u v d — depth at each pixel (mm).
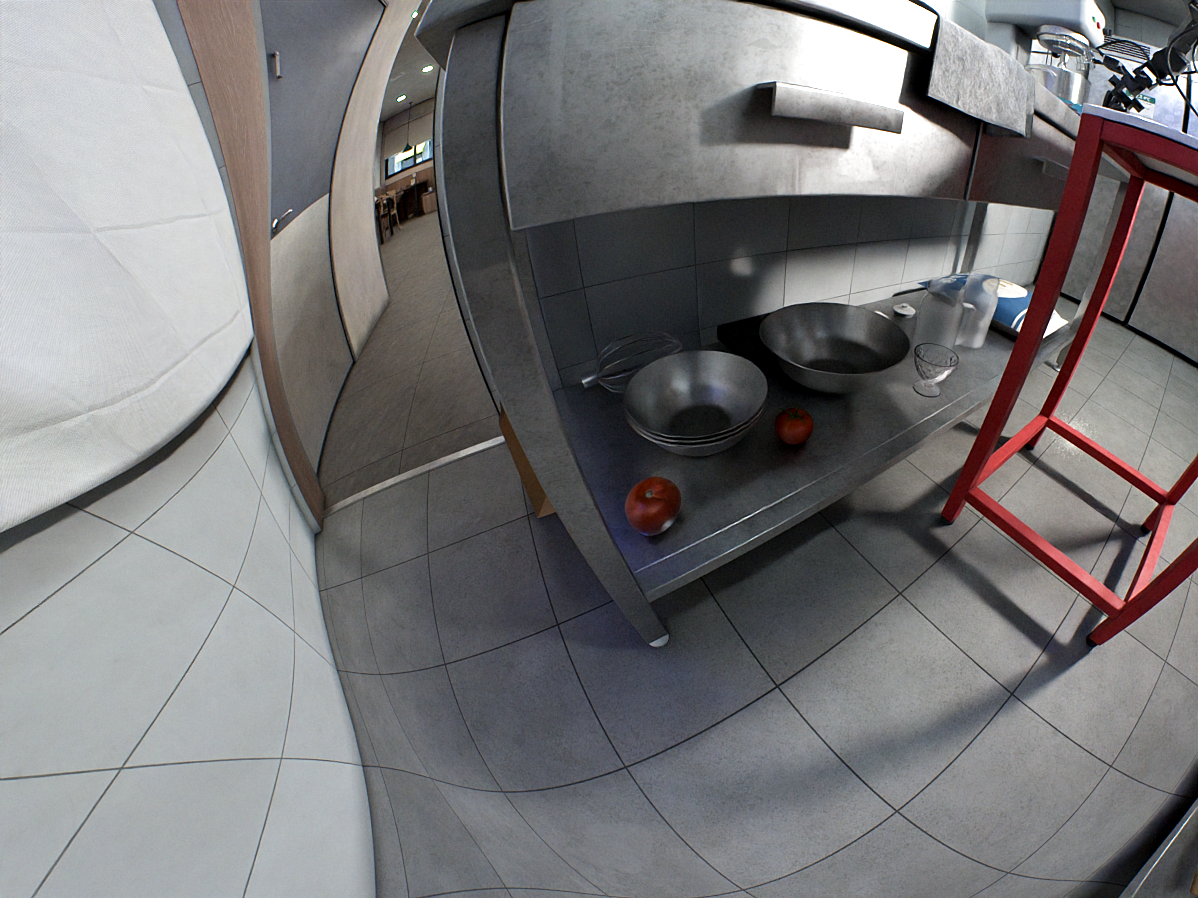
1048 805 319
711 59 194
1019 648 608
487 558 612
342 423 730
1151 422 1295
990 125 377
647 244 879
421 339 1263
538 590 594
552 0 110
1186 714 378
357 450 682
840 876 241
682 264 969
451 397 997
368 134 752
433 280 1868
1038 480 1000
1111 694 493
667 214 872
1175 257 1760
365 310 1186
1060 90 915
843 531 828
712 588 680
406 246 2793
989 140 409
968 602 696
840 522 848
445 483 729
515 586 584
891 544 808
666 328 1034
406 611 417
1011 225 2013
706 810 338
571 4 120
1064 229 480
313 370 567
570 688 458
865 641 623
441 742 202
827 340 1033
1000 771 405
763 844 296
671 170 222
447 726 257
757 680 545
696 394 785
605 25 143
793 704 516
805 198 1105
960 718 500
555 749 351
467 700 344
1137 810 191
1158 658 533
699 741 440
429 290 1727
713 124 222
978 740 462
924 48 272
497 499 741
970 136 385
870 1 215
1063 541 826
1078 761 386
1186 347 1856
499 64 132
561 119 162
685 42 178
